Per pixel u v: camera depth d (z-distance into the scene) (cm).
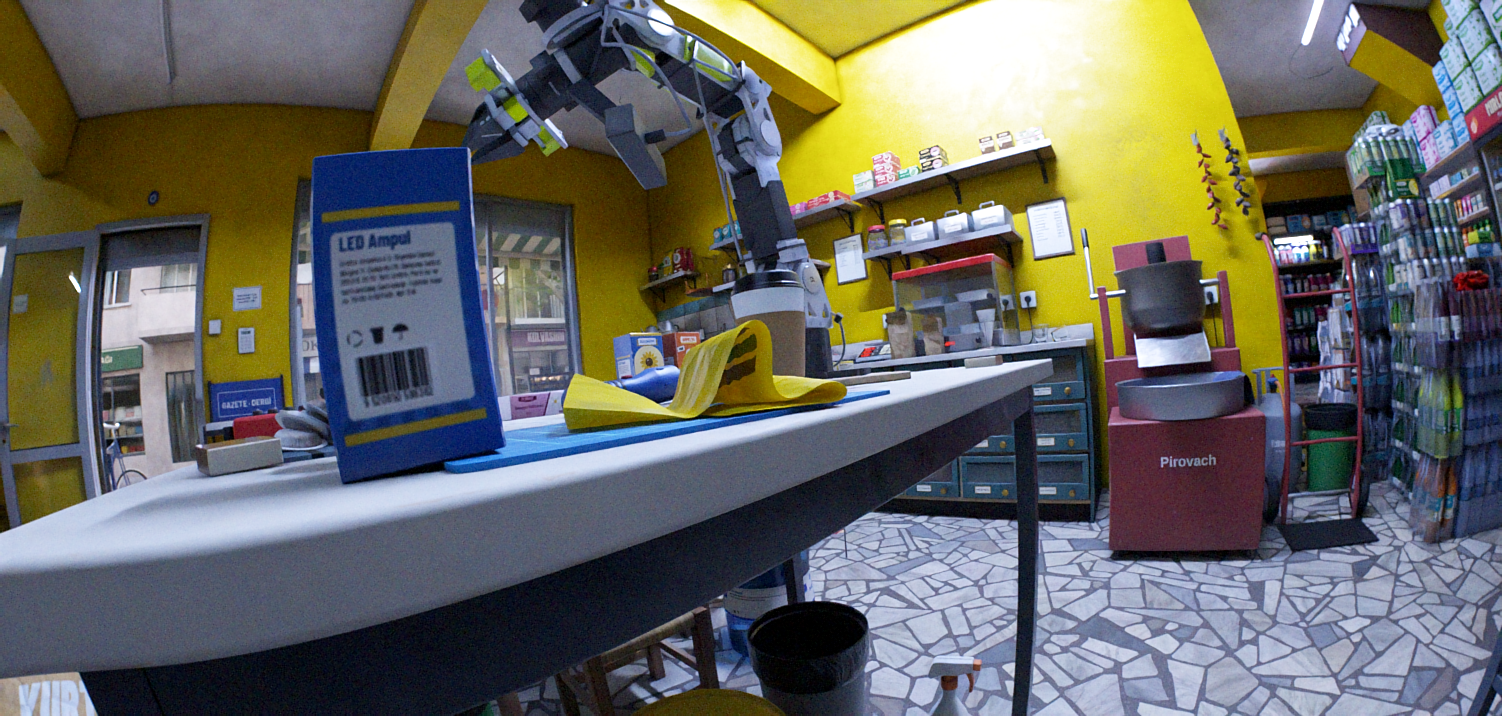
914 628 133.0
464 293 15.9
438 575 10.0
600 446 17.7
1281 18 173.5
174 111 132.4
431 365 15.1
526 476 12.7
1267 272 165.9
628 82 312.8
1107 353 188.5
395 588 9.1
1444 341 56.0
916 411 30.8
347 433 13.1
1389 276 101.3
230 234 187.3
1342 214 341.2
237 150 182.8
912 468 37.8
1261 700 58.7
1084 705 82.3
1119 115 204.2
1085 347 184.8
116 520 5.3
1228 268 179.5
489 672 13.3
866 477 32.2
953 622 132.2
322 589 7.8
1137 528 141.0
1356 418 120.4
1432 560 50.7
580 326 396.8
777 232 61.0
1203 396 124.4
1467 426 47.3
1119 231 214.3
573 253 397.9
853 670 78.7
